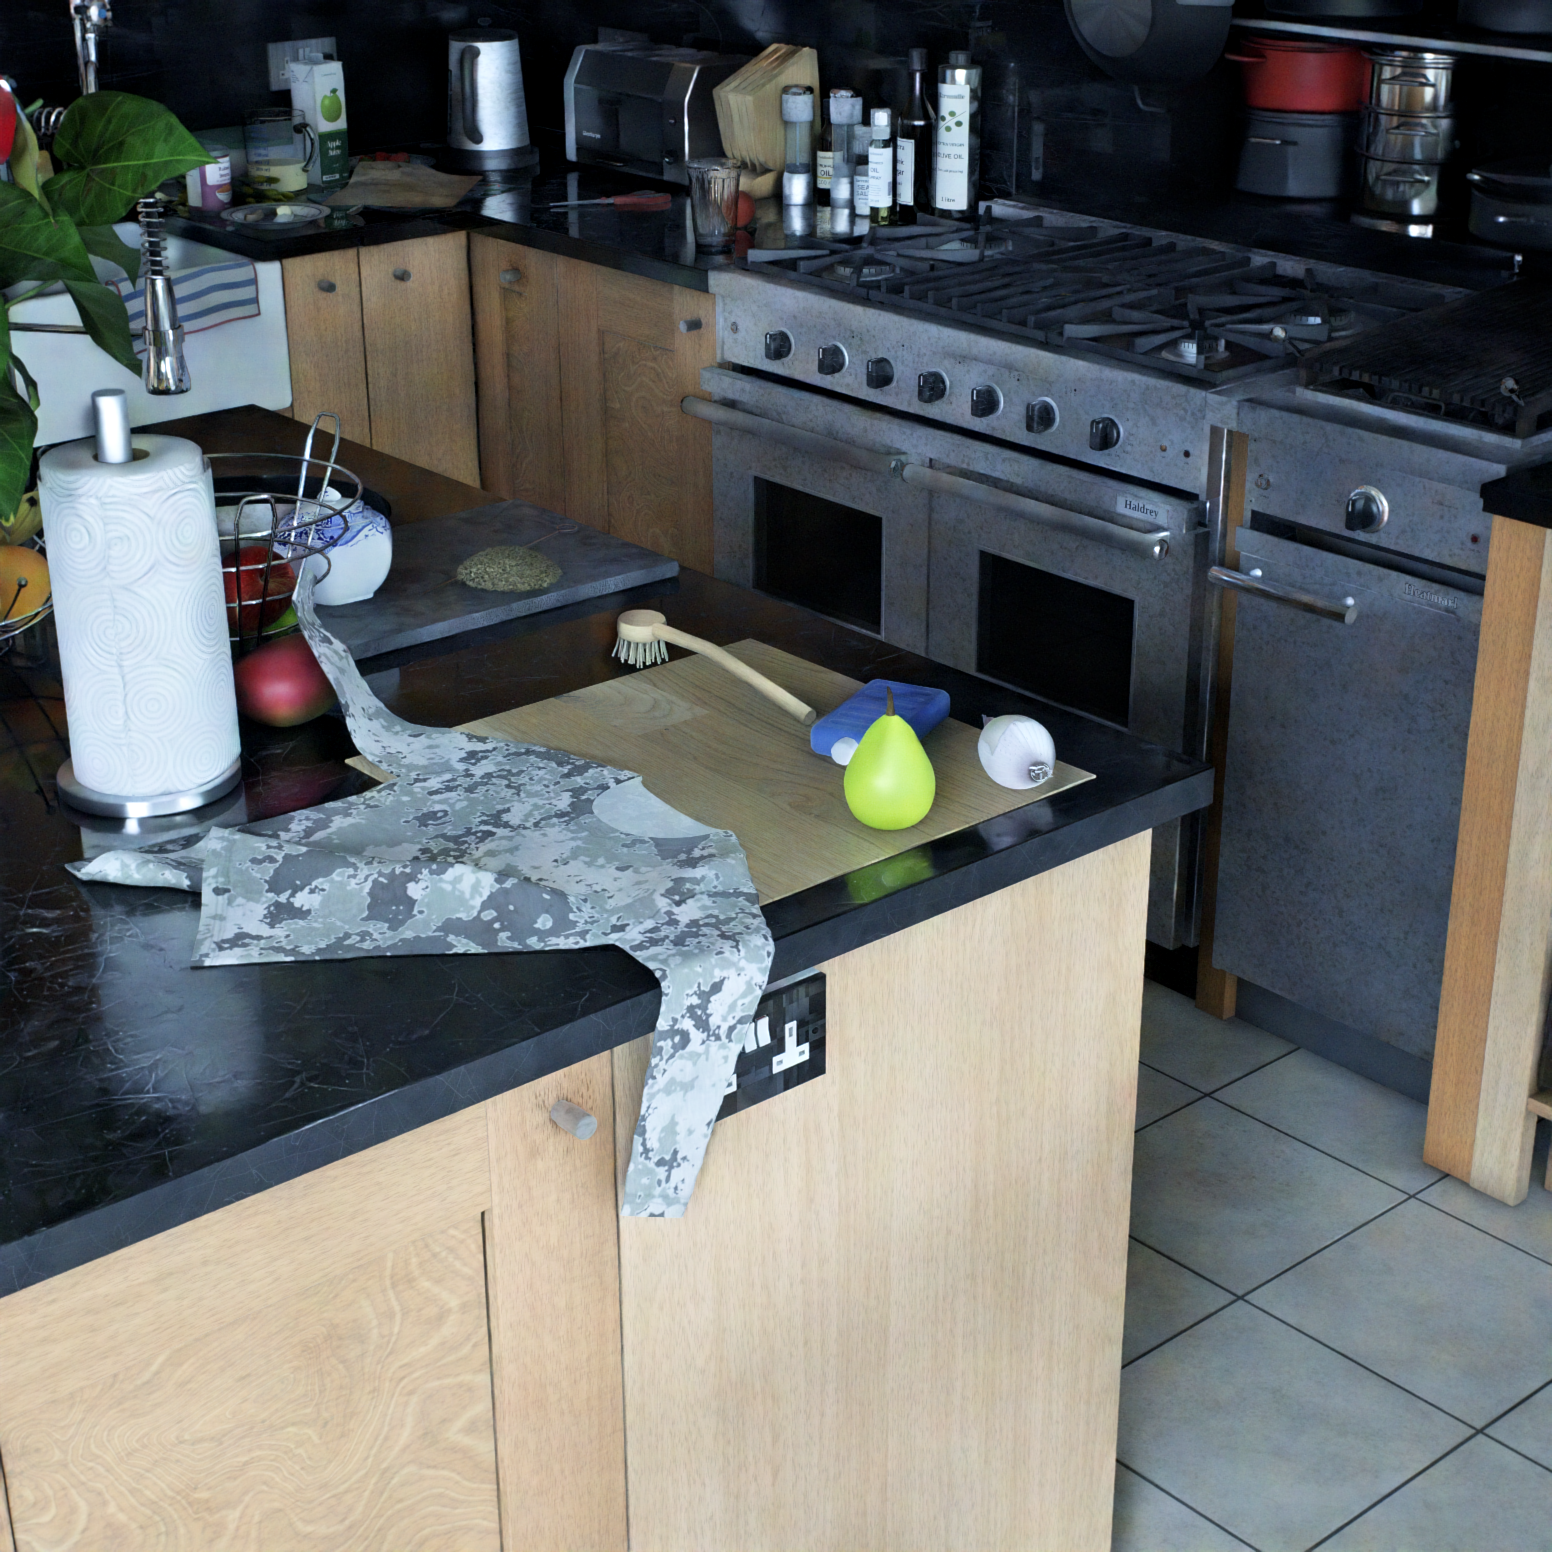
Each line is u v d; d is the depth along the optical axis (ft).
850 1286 6.958
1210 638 11.373
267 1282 5.612
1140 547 11.034
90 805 6.868
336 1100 5.496
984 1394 7.522
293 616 7.833
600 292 13.971
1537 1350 9.639
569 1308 6.261
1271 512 10.822
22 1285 5.053
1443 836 10.571
